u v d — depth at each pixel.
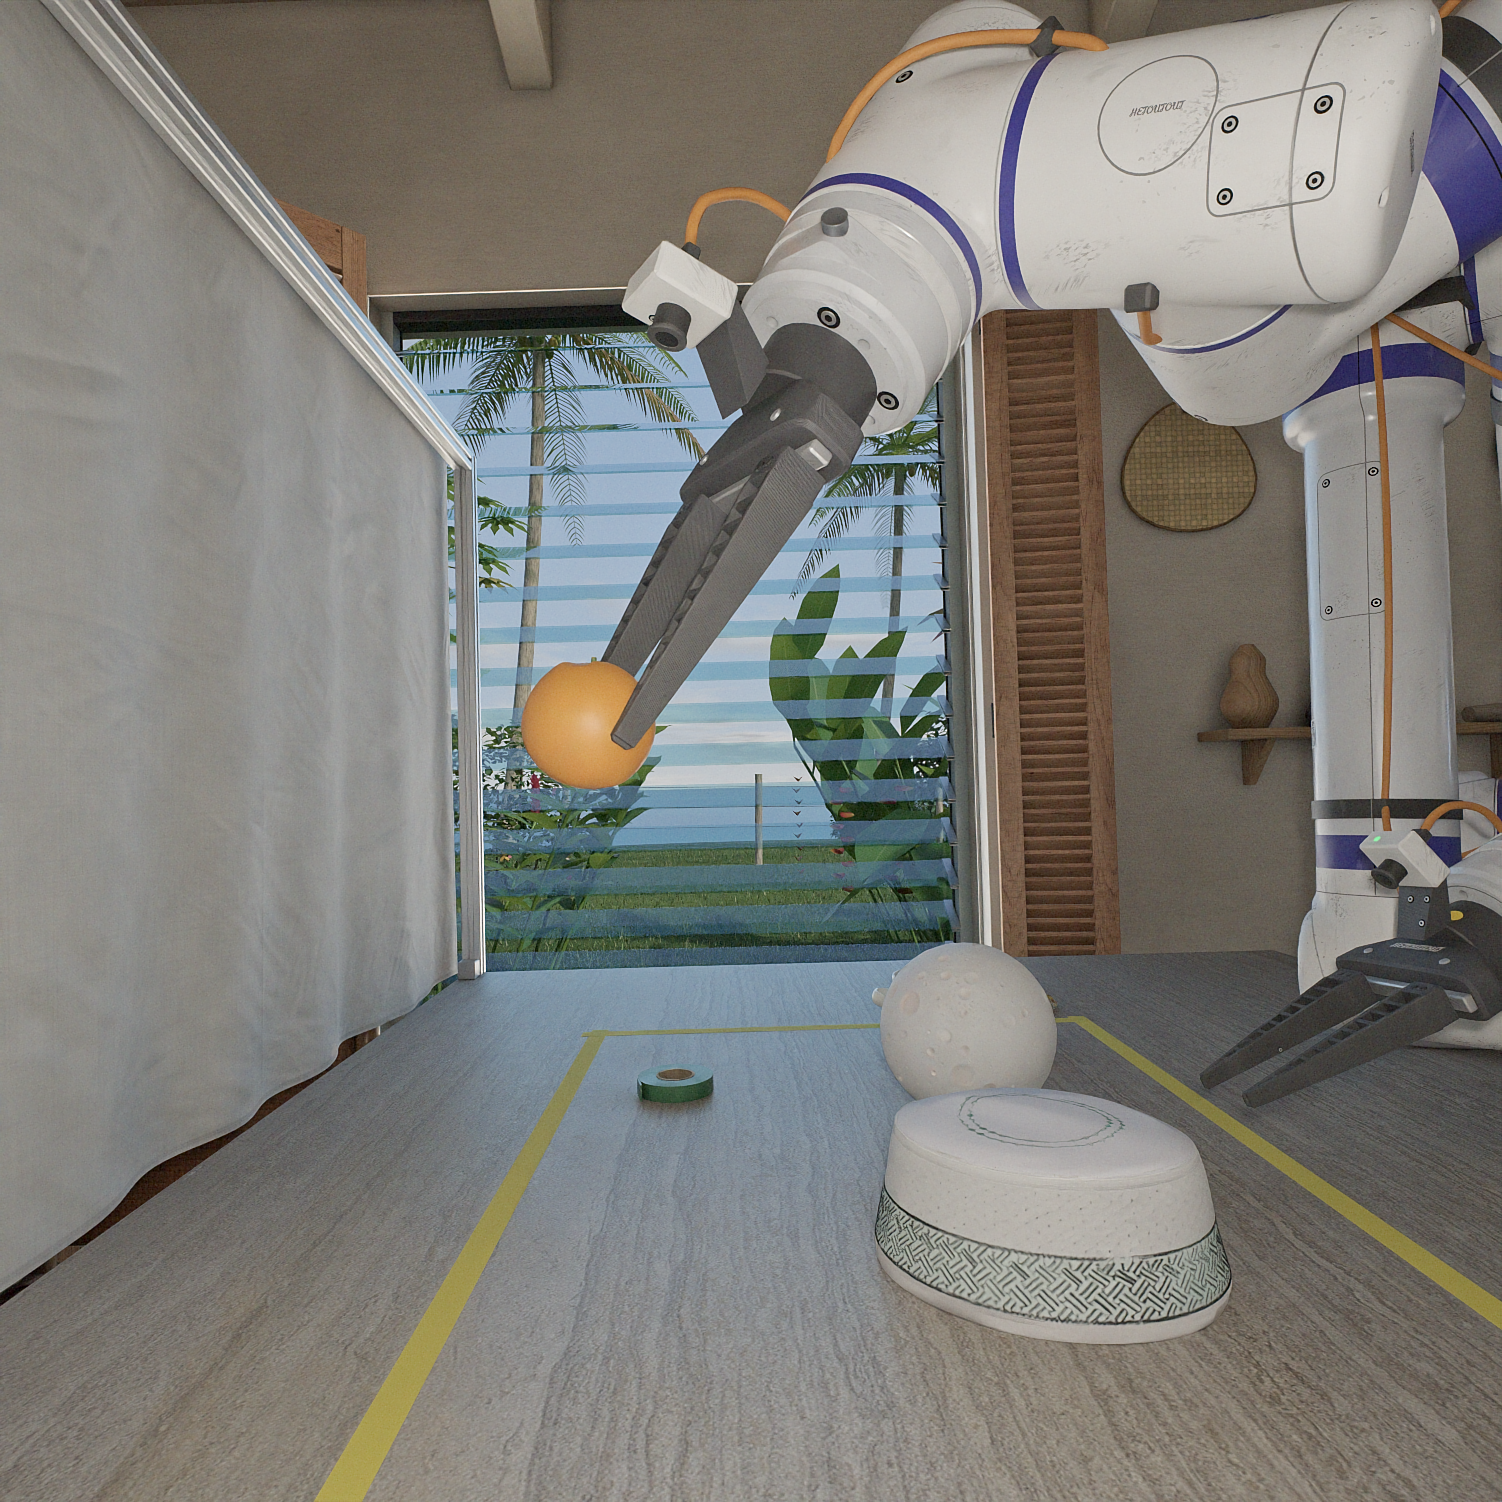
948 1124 0.578
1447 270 0.472
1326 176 0.337
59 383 0.647
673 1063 1.006
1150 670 1.974
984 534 1.924
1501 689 1.964
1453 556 1.973
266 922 0.922
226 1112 0.831
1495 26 0.419
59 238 0.651
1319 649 0.790
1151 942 1.958
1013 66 0.409
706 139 2.019
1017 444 1.870
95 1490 0.405
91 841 0.663
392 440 1.288
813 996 1.304
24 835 0.604
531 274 2.016
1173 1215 0.508
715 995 1.325
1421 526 0.749
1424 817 0.729
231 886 0.847
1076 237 0.396
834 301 0.401
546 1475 0.407
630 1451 0.420
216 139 0.775
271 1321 0.532
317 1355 0.498
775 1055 1.026
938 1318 0.518
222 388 0.859
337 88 2.033
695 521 0.432
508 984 1.437
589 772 0.361
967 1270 0.517
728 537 0.380
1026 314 1.861
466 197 2.022
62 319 0.652
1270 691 1.871
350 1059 1.053
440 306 2.071
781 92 2.020
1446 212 0.442
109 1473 0.415
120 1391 0.472
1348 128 0.329
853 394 0.414
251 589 0.893
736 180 2.016
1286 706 1.969
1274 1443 0.415
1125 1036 1.065
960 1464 0.407
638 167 2.019
